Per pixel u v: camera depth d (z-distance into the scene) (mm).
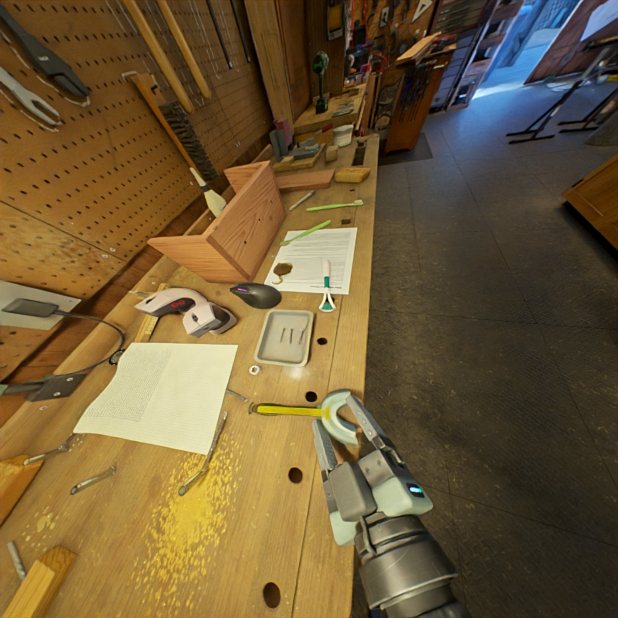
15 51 234
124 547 192
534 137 1902
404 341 1029
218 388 268
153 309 287
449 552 608
